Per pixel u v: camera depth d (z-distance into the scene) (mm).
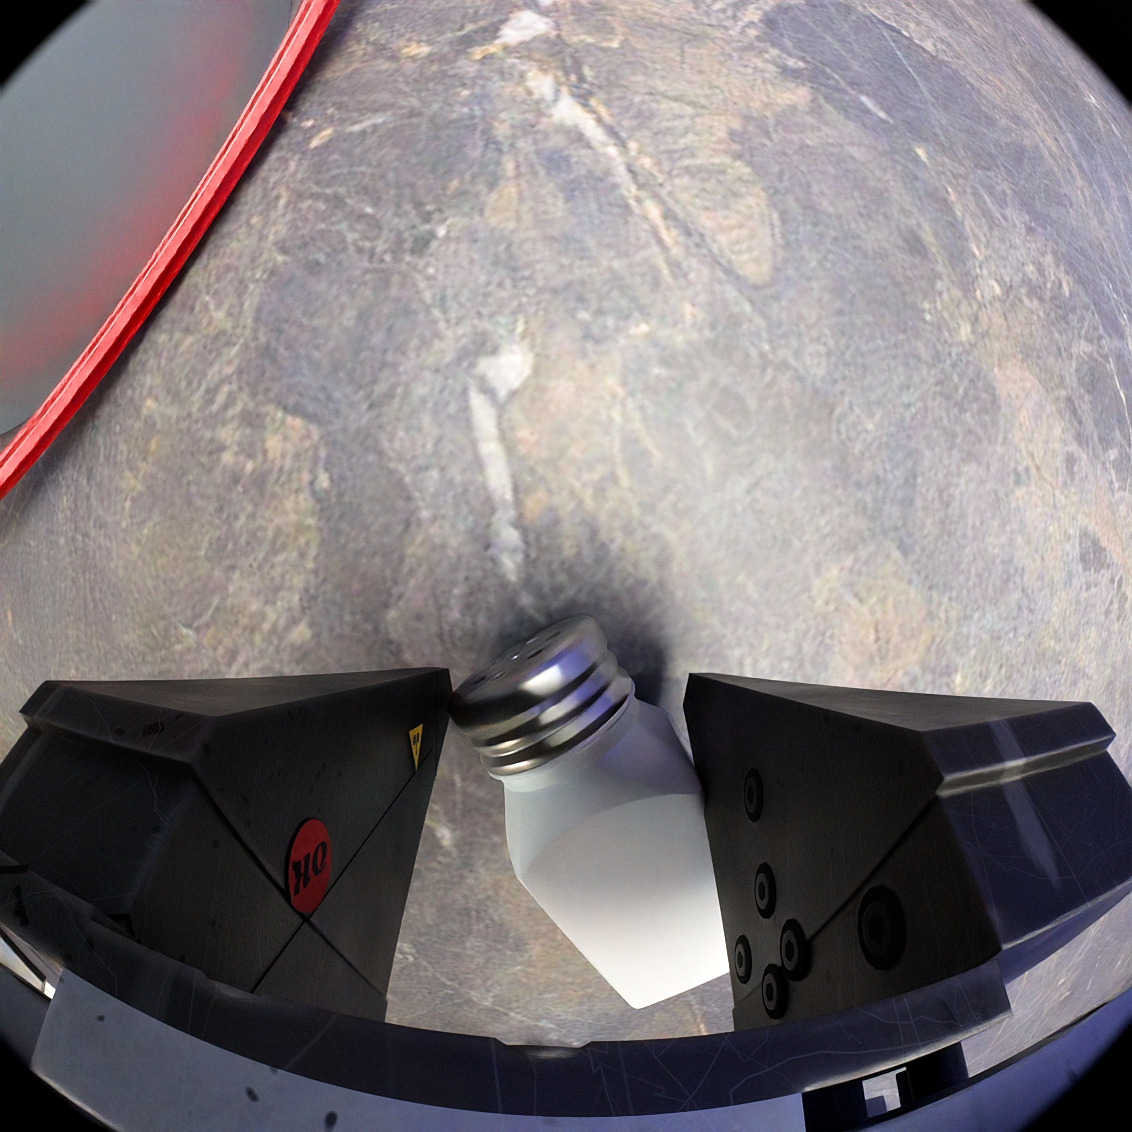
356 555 140
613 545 139
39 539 140
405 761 89
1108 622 141
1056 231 120
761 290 129
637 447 136
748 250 127
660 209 126
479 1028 168
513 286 130
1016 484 135
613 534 139
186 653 145
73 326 110
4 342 88
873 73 114
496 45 117
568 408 134
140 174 91
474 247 128
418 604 142
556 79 119
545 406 134
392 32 115
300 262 128
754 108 119
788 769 62
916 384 131
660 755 107
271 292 129
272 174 123
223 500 138
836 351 131
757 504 137
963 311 127
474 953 160
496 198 126
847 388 132
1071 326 126
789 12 111
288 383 133
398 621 143
